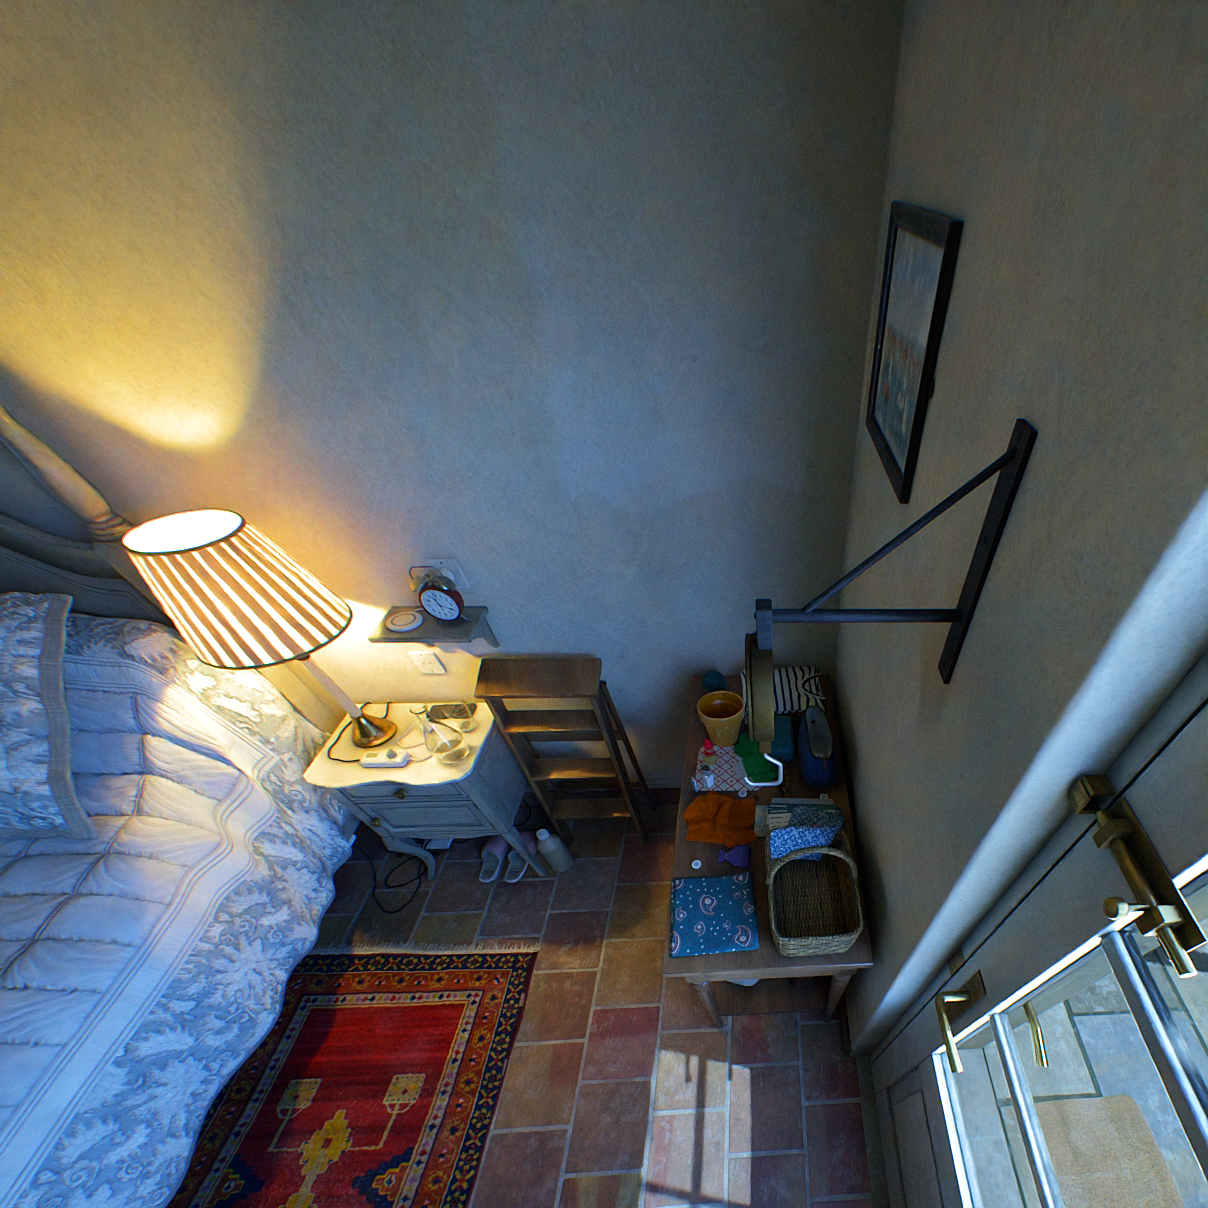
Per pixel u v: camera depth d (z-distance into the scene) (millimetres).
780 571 1454
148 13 721
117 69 754
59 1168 991
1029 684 466
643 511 1301
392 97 788
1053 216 408
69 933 1118
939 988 964
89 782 1288
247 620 1165
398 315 984
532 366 1057
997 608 524
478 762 1636
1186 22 280
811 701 1541
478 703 1741
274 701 1490
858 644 1293
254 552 1148
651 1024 1740
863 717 1255
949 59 606
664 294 982
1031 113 435
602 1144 1526
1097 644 369
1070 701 405
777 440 1191
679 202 890
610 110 809
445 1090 1591
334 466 1181
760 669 606
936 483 693
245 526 1142
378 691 1717
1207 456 275
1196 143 276
